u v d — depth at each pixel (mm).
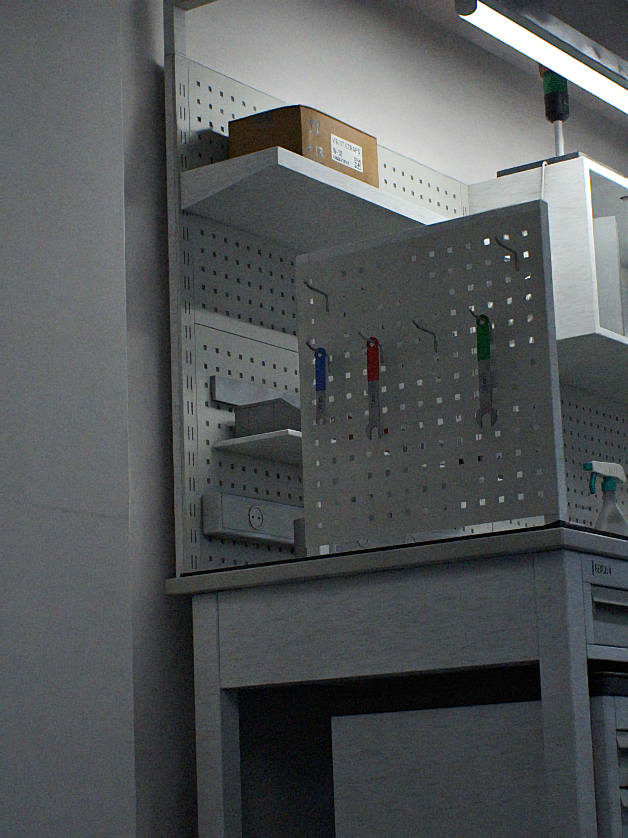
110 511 3360
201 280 3979
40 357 3274
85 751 3223
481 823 3461
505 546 3374
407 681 3739
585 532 3385
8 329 3222
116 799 3267
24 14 3366
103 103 3504
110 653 3308
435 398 3531
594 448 5270
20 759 3100
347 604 3585
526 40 4240
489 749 3473
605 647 3414
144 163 3982
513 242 3483
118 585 3349
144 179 3975
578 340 4719
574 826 3258
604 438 5327
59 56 3425
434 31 5022
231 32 4295
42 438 3250
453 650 3444
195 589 3748
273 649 3666
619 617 3518
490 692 3485
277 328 4168
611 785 3334
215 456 3932
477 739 3490
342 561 3563
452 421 3504
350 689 4136
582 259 4702
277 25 4445
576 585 3361
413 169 4718
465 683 3519
